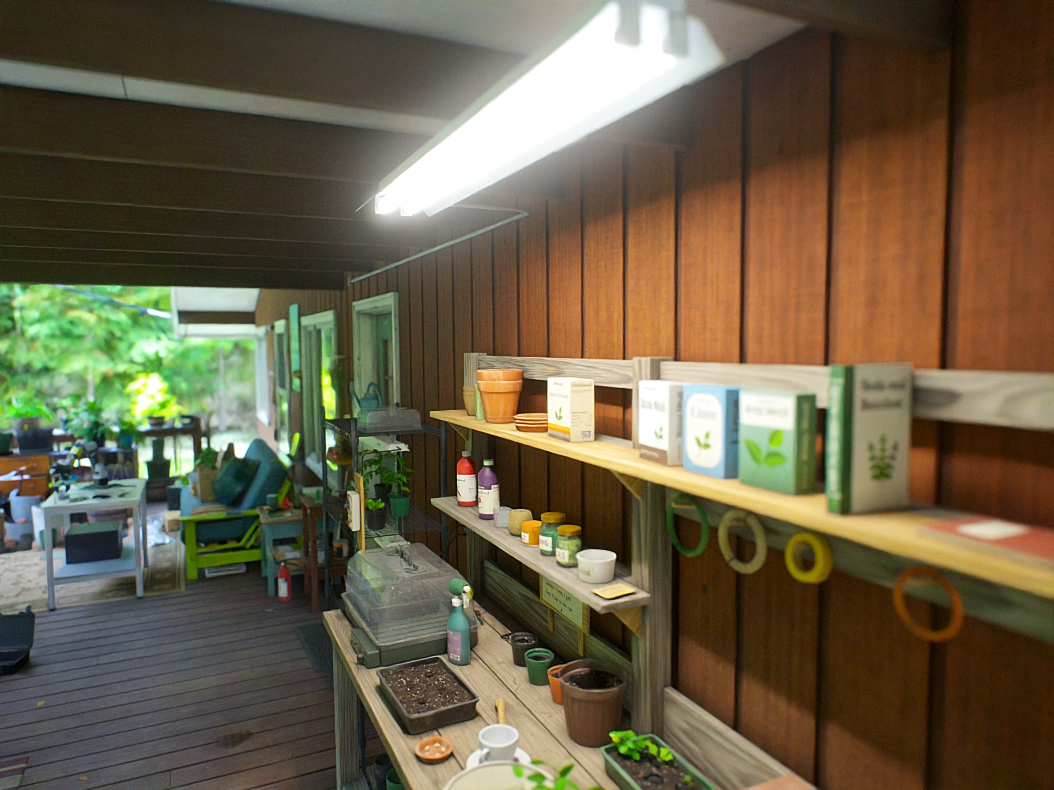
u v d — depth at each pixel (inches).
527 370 90.39
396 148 76.14
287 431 323.11
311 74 49.15
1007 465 39.98
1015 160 38.97
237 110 68.77
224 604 196.79
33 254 142.03
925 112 43.56
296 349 291.43
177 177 88.49
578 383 71.27
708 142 61.49
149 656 164.51
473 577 107.63
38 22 42.27
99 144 64.38
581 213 81.81
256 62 47.59
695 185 63.26
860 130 47.78
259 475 235.93
